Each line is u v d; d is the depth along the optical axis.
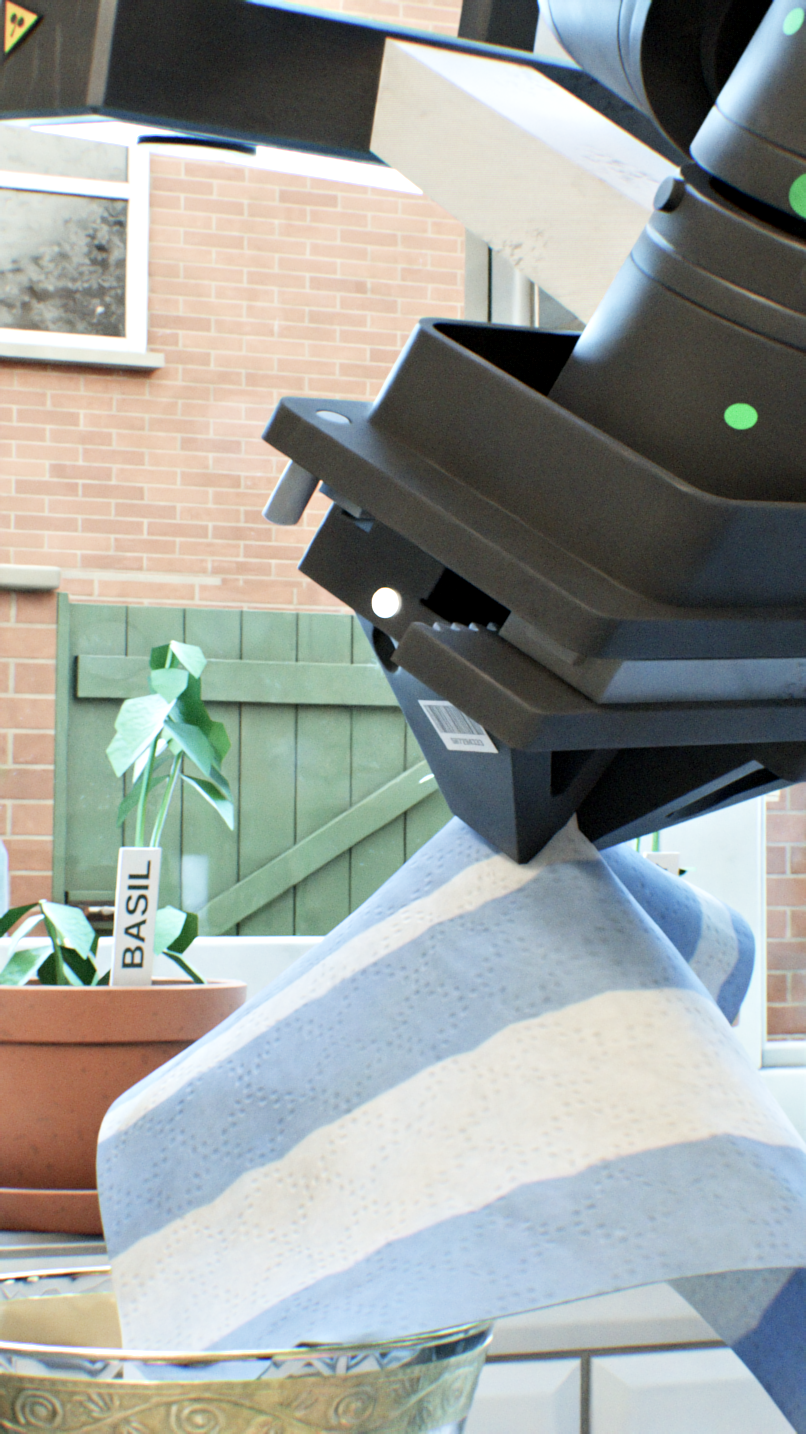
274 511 0.396
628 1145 0.391
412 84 0.438
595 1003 0.409
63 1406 0.379
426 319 0.390
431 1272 0.386
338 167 0.456
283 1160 0.422
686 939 0.460
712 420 0.372
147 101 0.420
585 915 0.419
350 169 0.457
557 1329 0.925
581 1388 0.931
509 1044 0.410
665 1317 0.939
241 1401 0.377
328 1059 0.427
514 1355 0.923
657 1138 0.391
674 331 0.372
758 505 0.357
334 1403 0.382
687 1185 0.384
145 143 0.439
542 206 0.417
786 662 0.383
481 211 0.426
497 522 0.371
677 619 0.358
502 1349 0.919
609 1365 0.932
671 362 0.373
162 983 0.950
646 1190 0.384
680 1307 0.942
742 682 0.380
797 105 0.357
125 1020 0.867
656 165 0.428
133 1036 0.868
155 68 0.420
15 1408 0.382
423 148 0.436
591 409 0.384
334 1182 0.413
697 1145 0.390
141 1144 0.445
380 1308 0.383
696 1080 0.399
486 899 0.429
